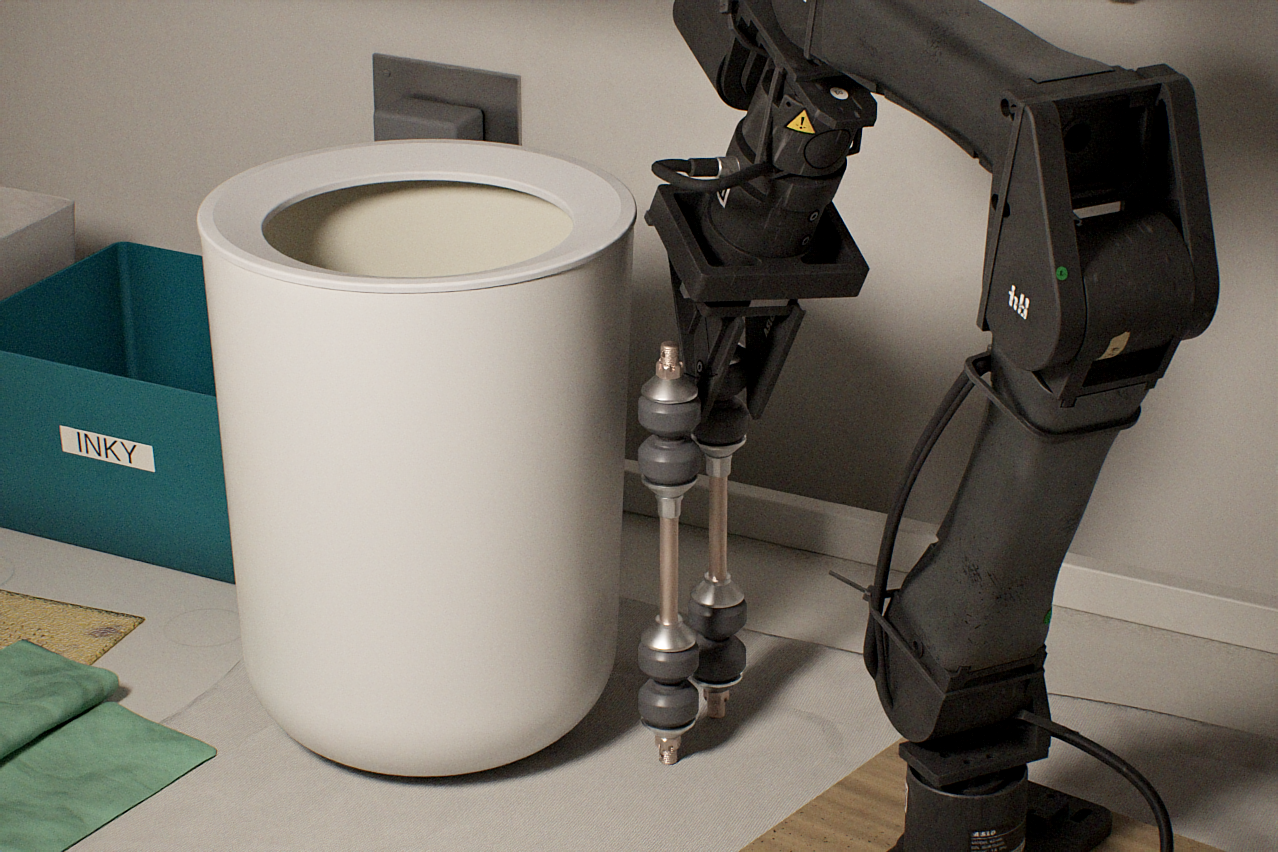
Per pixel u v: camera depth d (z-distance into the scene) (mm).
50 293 2117
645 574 1999
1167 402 2022
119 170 2354
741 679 1869
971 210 2039
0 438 2026
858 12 1520
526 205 1798
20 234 2113
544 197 1750
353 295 1600
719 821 1720
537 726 1731
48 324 2119
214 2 2259
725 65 1649
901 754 1614
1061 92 1397
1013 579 1525
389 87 2210
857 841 1675
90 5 2312
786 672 1876
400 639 1682
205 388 2181
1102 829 1673
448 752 1717
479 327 1611
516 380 1632
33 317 2104
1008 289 1415
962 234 2048
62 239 2157
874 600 1592
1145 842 1674
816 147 1623
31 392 1996
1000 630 1548
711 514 1775
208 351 2170
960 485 1520
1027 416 1447
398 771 1734
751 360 1739
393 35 2198
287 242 1785
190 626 1934
